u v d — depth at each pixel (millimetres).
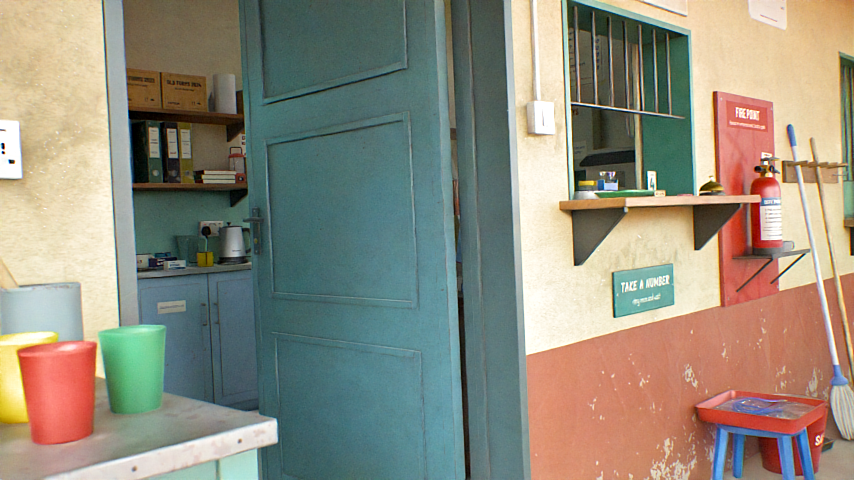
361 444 2488
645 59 2913
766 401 2875
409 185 2253
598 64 4118
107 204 1296
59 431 801
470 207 2144
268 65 2766
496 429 2135
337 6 2466
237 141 4696
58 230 1239
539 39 2164
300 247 2679
